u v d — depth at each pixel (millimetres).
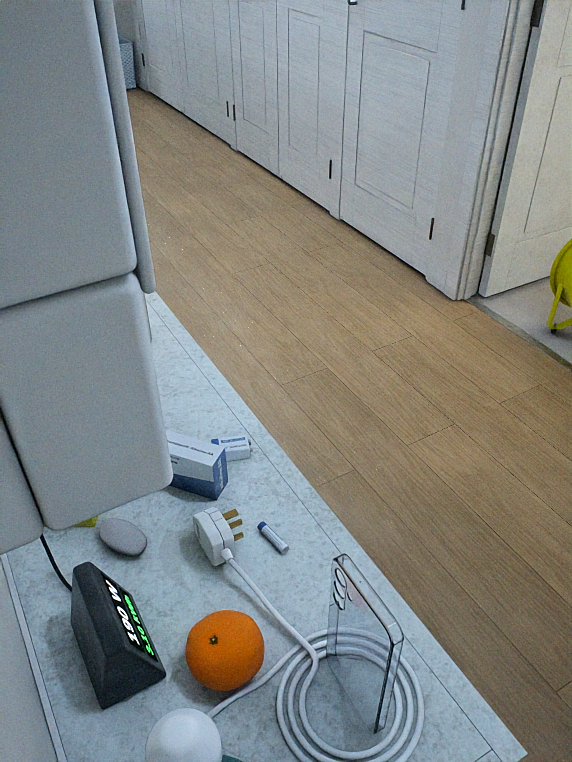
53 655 593
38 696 563
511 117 2170
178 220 3172
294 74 3082
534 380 2185
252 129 3645
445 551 1652
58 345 136
